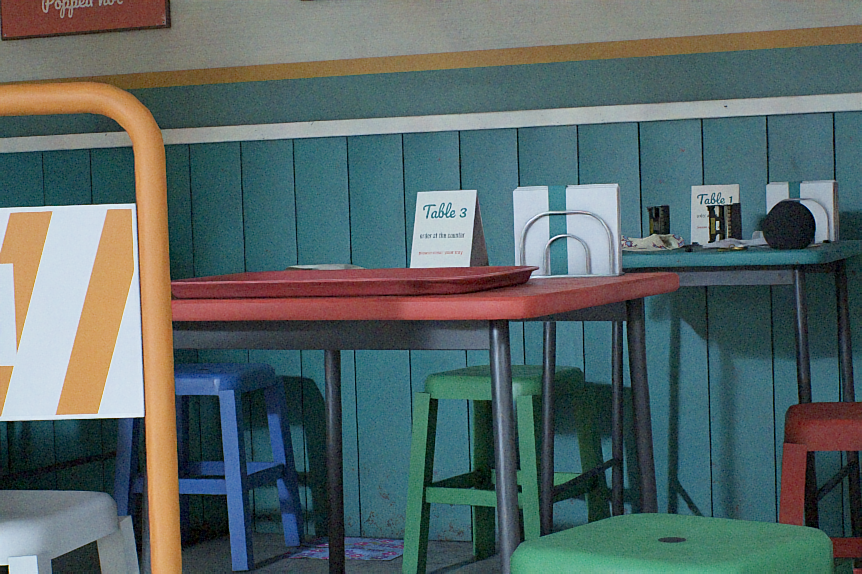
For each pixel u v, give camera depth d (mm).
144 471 2415
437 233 2720
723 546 2037
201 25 4818
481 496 4056
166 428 1932
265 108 4758
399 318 2204
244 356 4809
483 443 4354
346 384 4700
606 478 4445
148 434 1934
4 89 1925
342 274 2603
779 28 4237
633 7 4368
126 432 4407
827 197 3859
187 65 4841
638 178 4373
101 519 2495
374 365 4666
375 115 4639
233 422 4322
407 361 4631
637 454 2656
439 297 2195
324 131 4676
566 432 4478
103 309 1936
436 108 4574
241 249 4795
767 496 4295
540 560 2030
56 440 5049
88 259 1934
